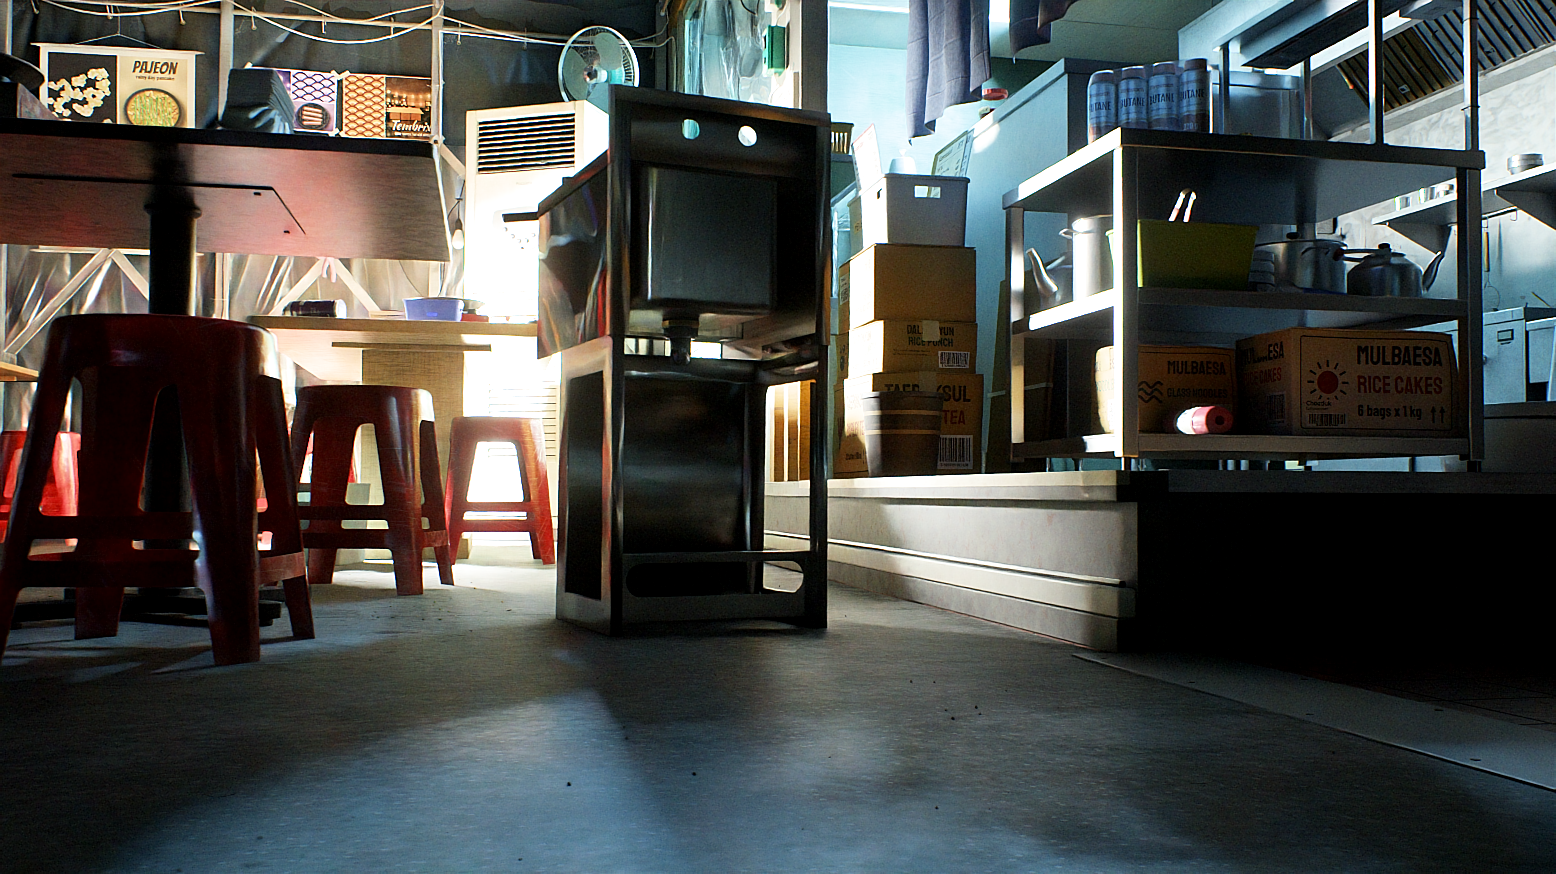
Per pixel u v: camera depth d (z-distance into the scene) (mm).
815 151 2269
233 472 1773
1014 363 3388
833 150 4410
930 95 3146
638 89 2106
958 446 3498
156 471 2342
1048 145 3645
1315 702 1433
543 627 2212
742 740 1213
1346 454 3437
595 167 2178
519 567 3951
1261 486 1930
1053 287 3273
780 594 2215
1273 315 3205
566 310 2330
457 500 4074
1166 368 3087
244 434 1799
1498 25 5070
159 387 2029
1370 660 1825
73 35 6246
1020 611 2218
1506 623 2011
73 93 6190
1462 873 797
